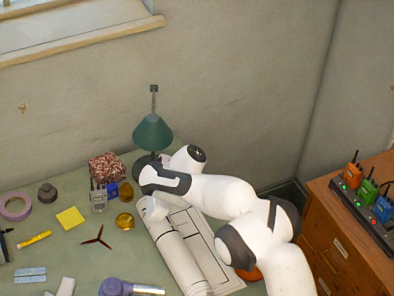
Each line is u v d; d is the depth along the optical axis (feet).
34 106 6.686
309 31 7.904
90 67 6.675
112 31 6.349
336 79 8.383
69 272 6.482
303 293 4.441
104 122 7.350
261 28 7.466
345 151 8.690
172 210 7.119
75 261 6.581
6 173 7.178
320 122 9.073
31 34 6.259
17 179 7.330
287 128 9.176
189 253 6.482
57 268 6.508
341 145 8.740
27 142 6.999
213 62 7.495
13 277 6.398
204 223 7.013
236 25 7.241
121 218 6.937
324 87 8.708
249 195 4.787
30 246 6.679
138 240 6.811
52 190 7.114
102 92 7.006
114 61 6.773
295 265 4.413
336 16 7.942
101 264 6.573
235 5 7.015
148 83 7.241
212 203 4.891
